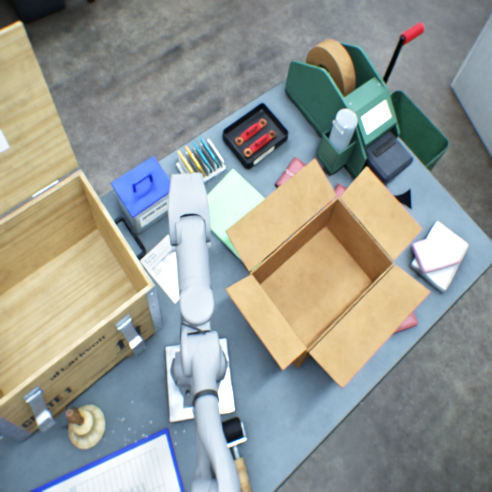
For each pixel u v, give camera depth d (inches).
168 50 102.23
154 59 100.81
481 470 73.83
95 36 101.74
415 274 51.48
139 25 104.31
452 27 114.33
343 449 73.03
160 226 50.72
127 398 43.39
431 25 113.87
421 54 109.54
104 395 43.29
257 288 42.84
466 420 76.72
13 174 36.75
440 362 80.21
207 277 35.23
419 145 78.08
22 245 41.40
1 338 42.51
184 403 42.30
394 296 43.60
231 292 40.85
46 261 45.44
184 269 35.06
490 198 95.02
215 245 50.47
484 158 99.00
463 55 110.81
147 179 48.27
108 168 88.92
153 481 40.75
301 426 43.93
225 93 99.02
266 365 45.88
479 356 81.34
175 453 41.94
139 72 98.97
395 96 77.11
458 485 72.61
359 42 109.08
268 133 56.74
